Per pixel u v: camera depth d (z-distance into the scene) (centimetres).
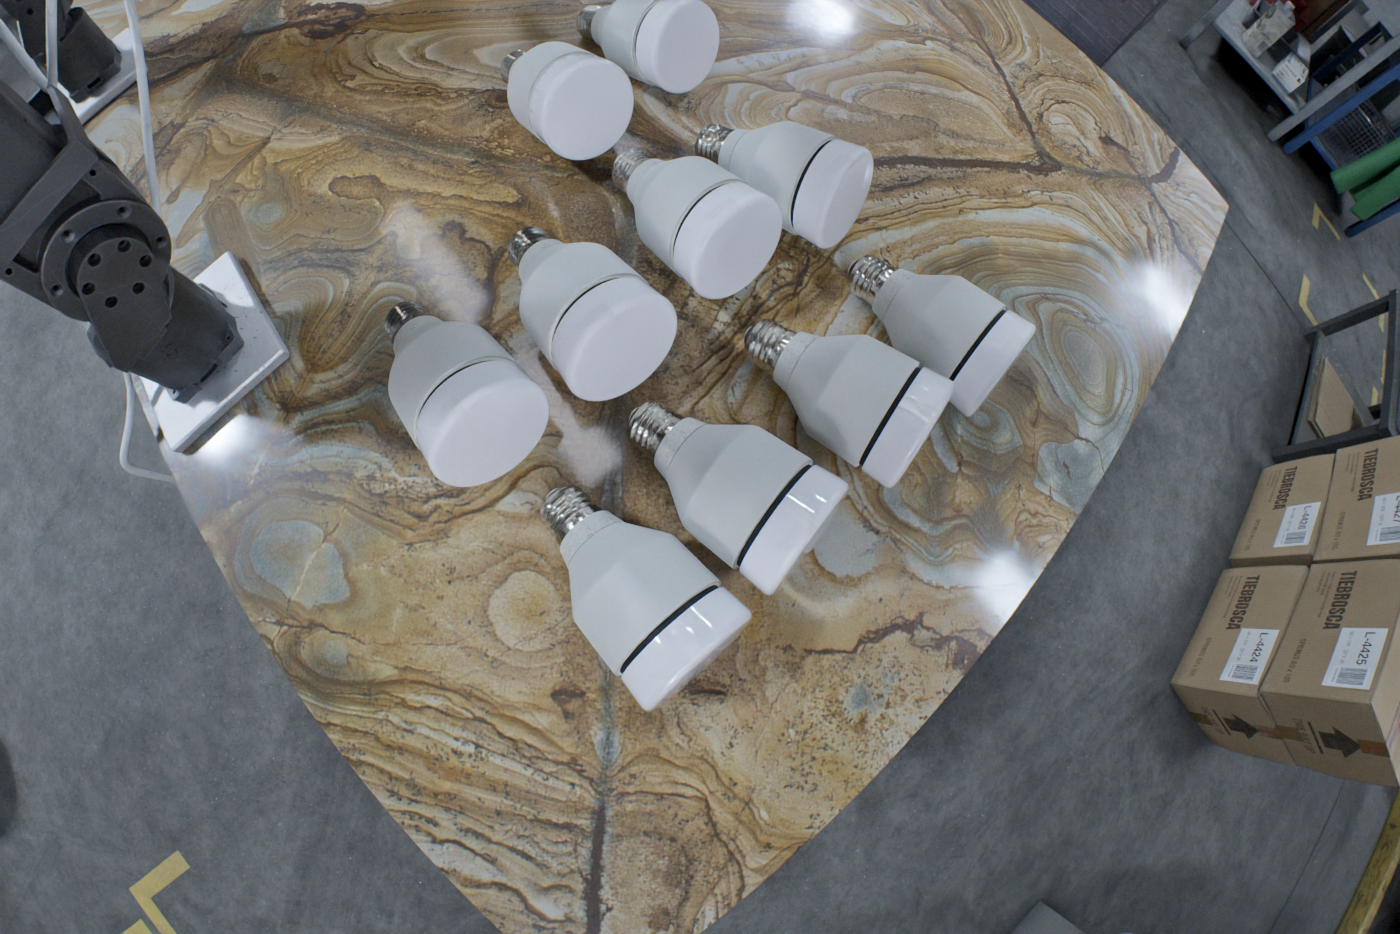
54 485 91.3
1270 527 95.6
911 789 87.5
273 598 24.6
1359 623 58.4
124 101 33.3
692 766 23.9
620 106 29.2
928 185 34.1
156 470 94.9
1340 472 82.9
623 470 27.7
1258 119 160.6
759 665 25.4
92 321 17.0
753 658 25.5
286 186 31.3
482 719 23.9
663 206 25.9
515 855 22.1
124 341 19.0
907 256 32.3
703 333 30.0
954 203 33.9
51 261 14.7
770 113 34.8
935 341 25.4
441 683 24.3
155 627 86.1
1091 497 105.7
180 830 74.8
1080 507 28.5
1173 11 176.8
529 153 32.7
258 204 30.8
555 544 26.5
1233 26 149.8
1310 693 59.3
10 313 101.5
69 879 66.2
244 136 32.4
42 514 89.2
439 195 31.5
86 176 14.4
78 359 99.8
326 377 28.0
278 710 84.7
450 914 76.5
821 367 24.7
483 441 22.7
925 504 28.1
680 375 29.2
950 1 41.1
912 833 84.9
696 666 19.1
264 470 26.4
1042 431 29.7
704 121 34.2
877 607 26.5
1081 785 87.6
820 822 23.2
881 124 35.4
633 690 20.0
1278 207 144.1
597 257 24.5
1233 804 84.7
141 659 83.9
